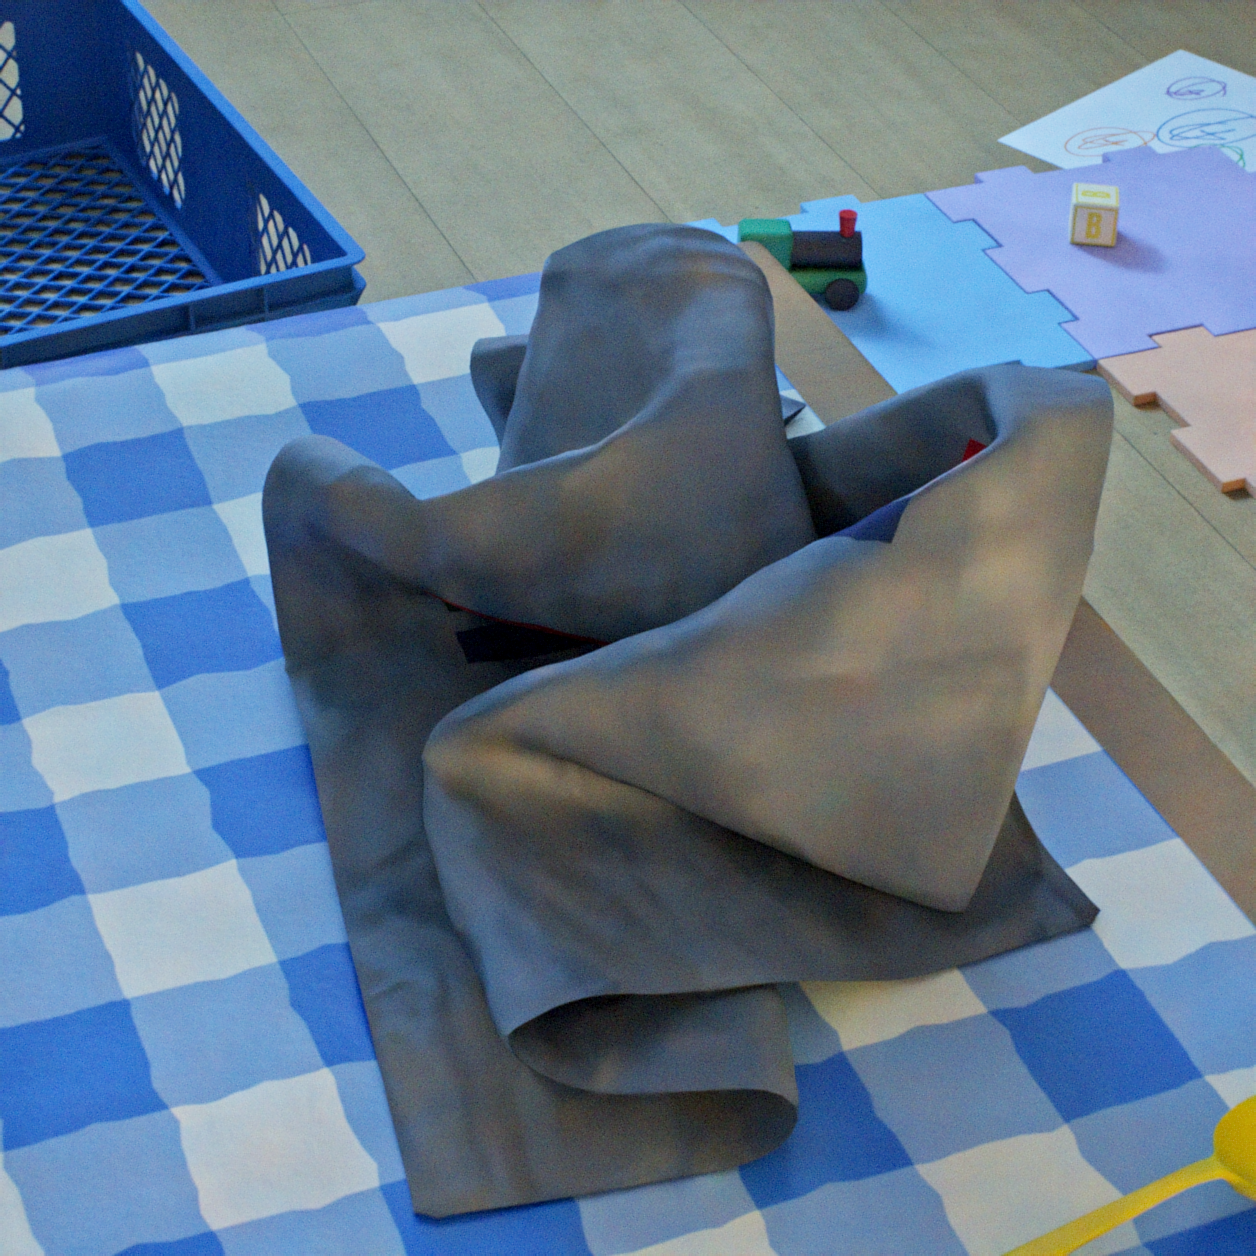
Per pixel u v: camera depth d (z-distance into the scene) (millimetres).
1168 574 1955
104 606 638
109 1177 497
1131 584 1944
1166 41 2699
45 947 547
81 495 671
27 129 2424
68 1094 514
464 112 2531
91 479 676
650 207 2386
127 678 619
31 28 2374
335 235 1979
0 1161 500
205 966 544
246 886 564
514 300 745
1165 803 592
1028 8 2754
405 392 709
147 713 609
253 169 2103
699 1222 493
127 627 633
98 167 2426
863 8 2742
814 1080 522
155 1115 511
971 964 549
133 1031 529
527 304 743
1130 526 2003
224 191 2185
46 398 700
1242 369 2168
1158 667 1866
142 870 567
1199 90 2608
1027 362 2168
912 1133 511
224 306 1926
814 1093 520
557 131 2502
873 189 2422
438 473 685
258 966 545
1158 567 1961
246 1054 525
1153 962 550
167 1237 486
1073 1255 488
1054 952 552
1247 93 2606
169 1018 532
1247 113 2570
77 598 640
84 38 2403
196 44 2646
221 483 678
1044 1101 518
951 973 547
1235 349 2193
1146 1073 525
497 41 2660
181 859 570
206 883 564
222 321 1923
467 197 2395
